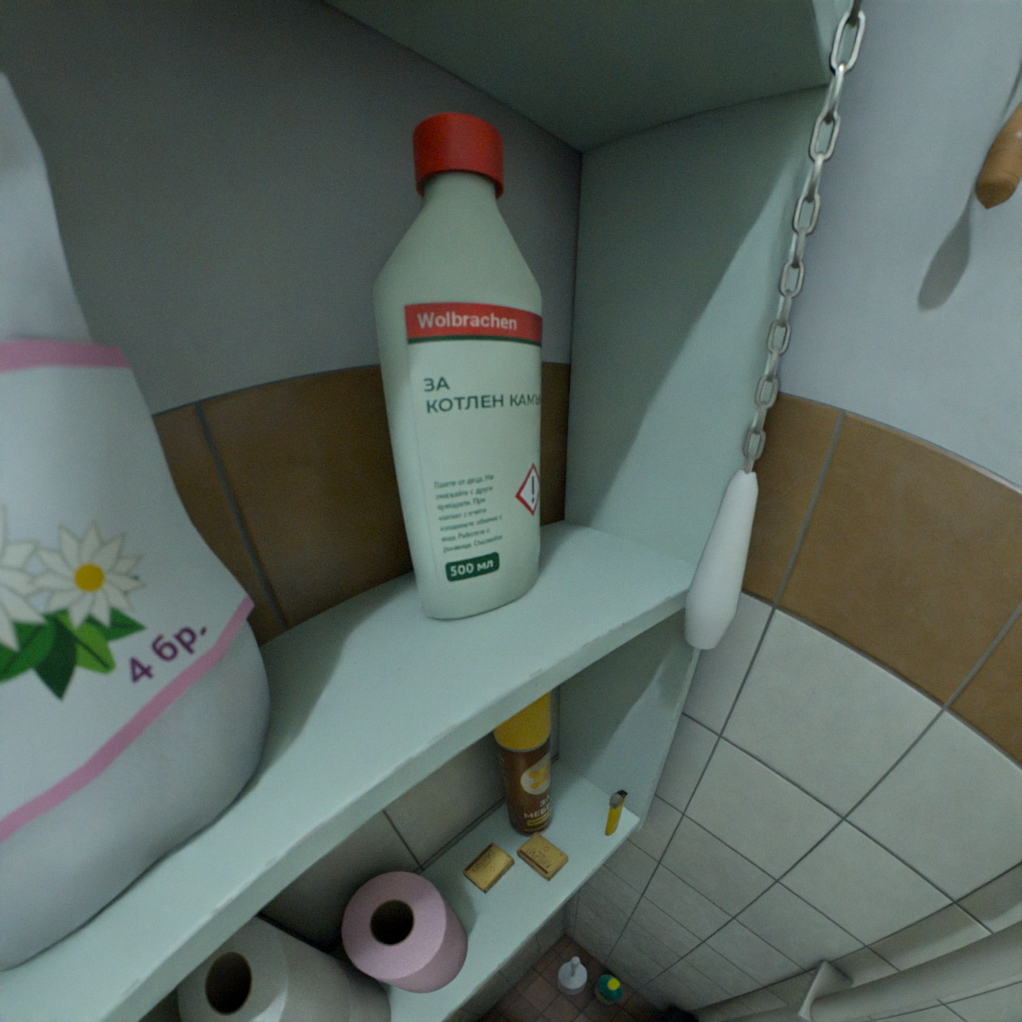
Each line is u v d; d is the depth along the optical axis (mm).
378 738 139
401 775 136
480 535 158
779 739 342
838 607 235
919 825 280
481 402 113
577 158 82
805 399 158
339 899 354
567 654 176
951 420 114
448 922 333
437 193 51
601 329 167
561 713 491
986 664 180
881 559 194
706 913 628
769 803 397
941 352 94
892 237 69
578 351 186
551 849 464
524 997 1271
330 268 77
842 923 417
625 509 260
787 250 86
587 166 85
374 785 128
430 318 79
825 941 458
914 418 127
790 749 339
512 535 171
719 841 493
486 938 410
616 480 247
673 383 173
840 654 255
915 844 292
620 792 441
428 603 180
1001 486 117
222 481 112
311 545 169
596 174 87
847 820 336
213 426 93
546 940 1251
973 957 219
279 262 63
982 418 103
